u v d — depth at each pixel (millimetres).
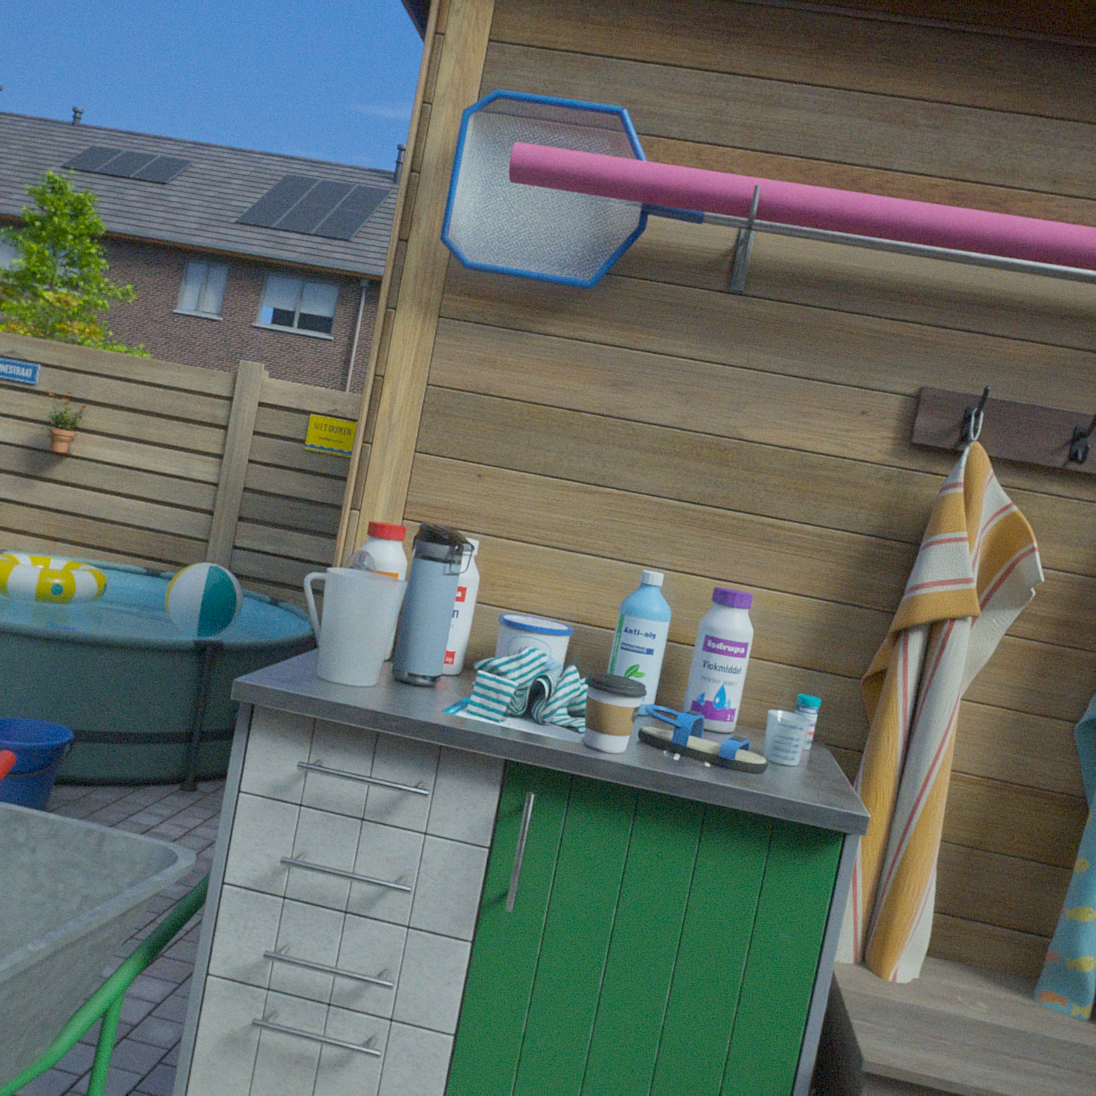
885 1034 1529
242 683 1546
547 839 1538
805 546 1906
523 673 1685
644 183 1779
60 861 1631
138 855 1628
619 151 1908
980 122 1850
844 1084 1563
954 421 1851
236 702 3856
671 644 1941
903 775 1788
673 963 1521
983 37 1846
